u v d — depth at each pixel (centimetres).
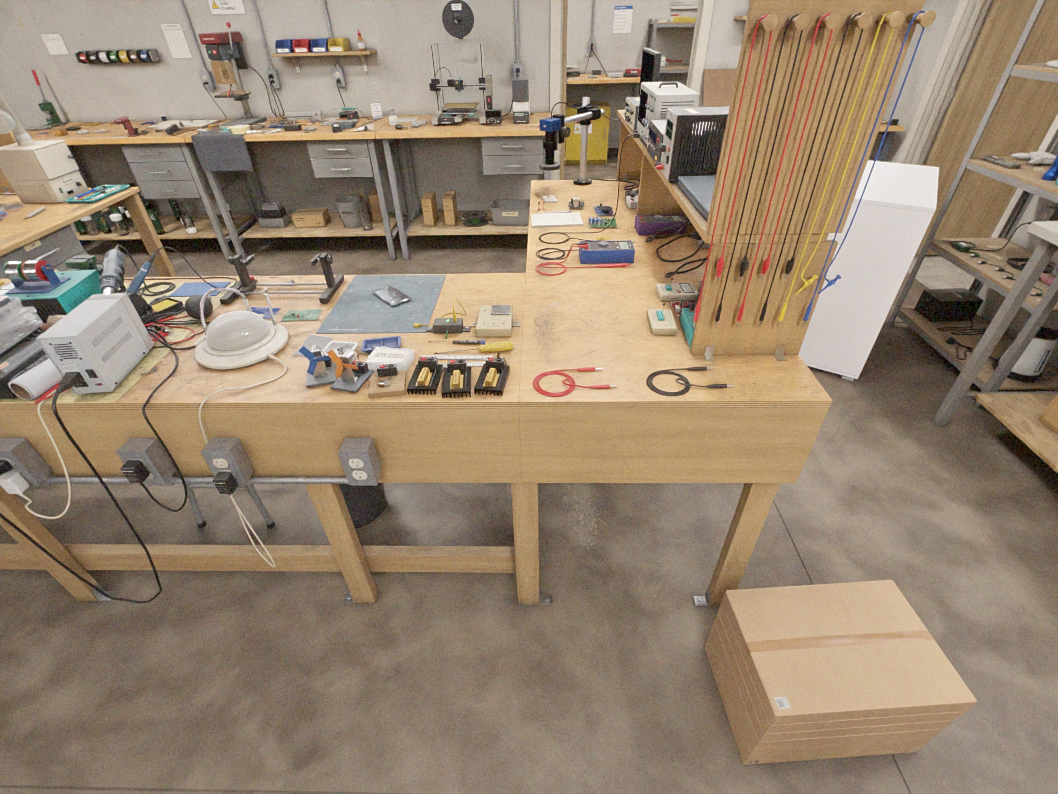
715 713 139.8
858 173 96.4
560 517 194.3
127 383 120.5
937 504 195.3
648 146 161.6
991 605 162.7
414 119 375.0
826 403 110.5
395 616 164.2
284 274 379.7
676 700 142.6
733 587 157.5
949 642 153.7
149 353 131.0
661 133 142.7
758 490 130.6
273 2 351.6
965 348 258.8
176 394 117.1
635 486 205.9
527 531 142.9
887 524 188.4
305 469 126.8
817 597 133.4
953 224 364.7
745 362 122.3
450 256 400.1
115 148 411.3
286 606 167.8
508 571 161.7
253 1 350.0
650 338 131.9
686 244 182.2
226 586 174.1
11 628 163.8
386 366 117.8
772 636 125.4
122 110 394.4
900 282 225.0
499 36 360.5
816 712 112.0
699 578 172.5
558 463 123.6
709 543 183.6
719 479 125.7
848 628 126.7
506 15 353.1
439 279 162.9
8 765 133.7
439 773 130.3
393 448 121.7
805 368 119.7
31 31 364.7
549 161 215.1
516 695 144.6
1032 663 148.4
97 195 245.8
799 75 89.3
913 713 115.1
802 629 126.5
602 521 192.4
